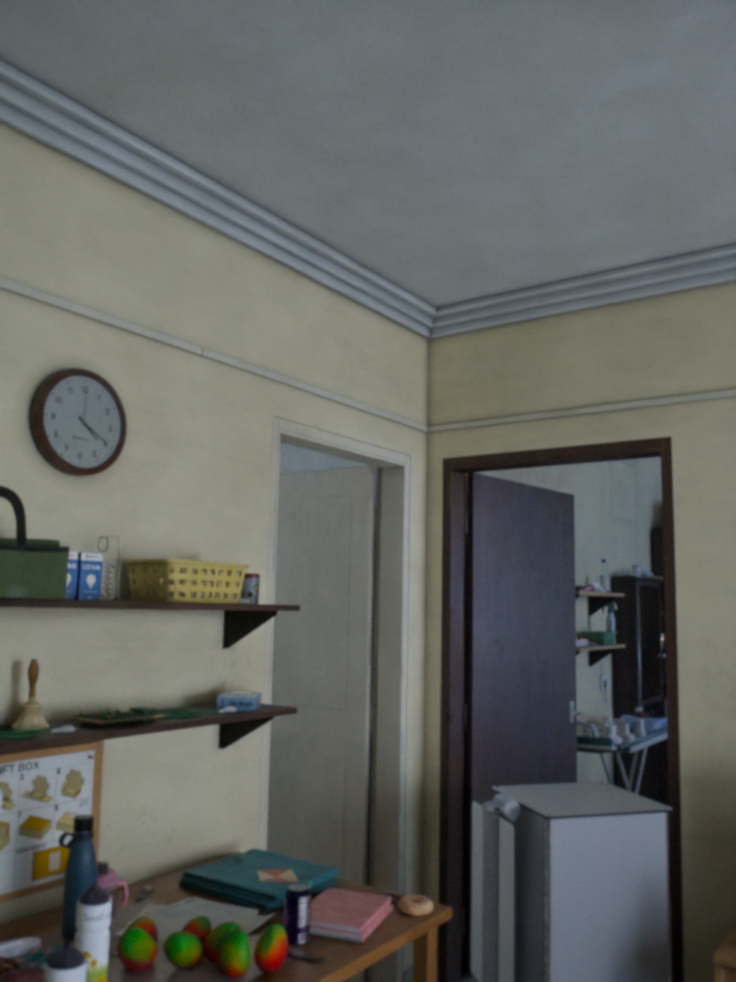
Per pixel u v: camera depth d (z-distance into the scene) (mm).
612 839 2582
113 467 2265
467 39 1857
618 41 1848
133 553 2301
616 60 1914
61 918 1941
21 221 2079
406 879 3277
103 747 2165
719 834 2743
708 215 2663
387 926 1948
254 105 2126
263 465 2757
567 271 3144
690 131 2194
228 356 2656
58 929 1872
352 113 2154
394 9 1766
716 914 2716
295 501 3736
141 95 2089
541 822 2577
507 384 3423
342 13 1782
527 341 3394
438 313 3553
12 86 2009
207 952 1693
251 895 2063
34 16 1801
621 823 2597
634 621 5265
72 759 2086
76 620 2138
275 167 2433
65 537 2128
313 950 1801
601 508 5331
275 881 2142
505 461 3386
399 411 3455
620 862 2579
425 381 3642
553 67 1947
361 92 2063
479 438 3468
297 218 2757
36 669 1955
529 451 3329
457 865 3368
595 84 2007
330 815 3422
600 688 5109
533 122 2175
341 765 3424
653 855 2611
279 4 1758
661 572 6050
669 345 3051
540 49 1884
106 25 1829
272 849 3563
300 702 3580
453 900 3326
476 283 3283
